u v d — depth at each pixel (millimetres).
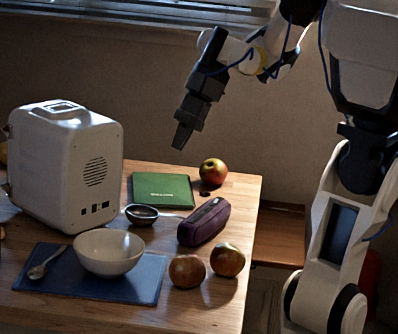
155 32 2750
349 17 1781
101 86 2851
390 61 1752
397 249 2943
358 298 1915
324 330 1922
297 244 2610
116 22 2647
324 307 1909
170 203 2041
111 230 1741
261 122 2834
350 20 1782
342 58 1824
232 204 2100
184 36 2744
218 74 1902
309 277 1943
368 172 1904
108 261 1607
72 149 1745
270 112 2818
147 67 2809
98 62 2822
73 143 1742
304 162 2867
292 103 2798
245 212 2060
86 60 2824
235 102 2819
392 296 3011
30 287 1610
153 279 1687
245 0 2614
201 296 1652
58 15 2670
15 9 2711
